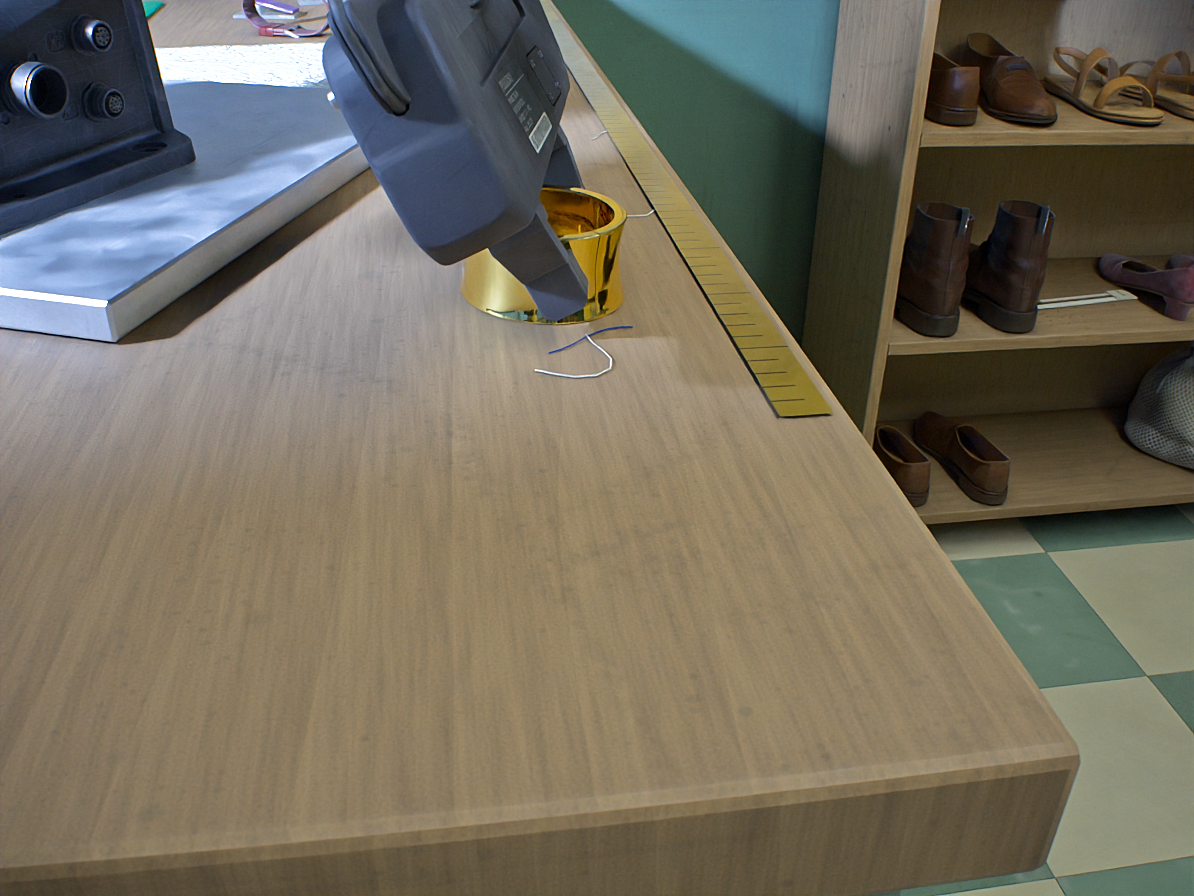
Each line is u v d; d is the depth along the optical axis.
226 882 0.216
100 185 0.490
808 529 0.307
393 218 0.520
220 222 0.463
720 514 0.313
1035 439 1.964
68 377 0.378
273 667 0.256
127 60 0.518
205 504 0.313
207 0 1.052
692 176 1.744
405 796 0.224
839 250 1.702
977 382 2.004
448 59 0.317
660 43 1.634
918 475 1.744
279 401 0.366
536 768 0.231
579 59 0.824
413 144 0.321
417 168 0.324
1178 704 1.533
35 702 0.244
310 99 0.646
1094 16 1.694
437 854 0.221
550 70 0.458
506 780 0.228
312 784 0.226
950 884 1.275
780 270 1.848
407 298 0.440
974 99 1.450
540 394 0.372
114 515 0.308
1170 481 1.850
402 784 0.227
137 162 0.507
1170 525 1.915
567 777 0.229
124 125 0.525
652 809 0.225
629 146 0.625
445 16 0.332
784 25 1.647
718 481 0.328
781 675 0.257
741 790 0.228
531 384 0.379
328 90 0.665
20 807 0.219
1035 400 2.044
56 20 0.476
